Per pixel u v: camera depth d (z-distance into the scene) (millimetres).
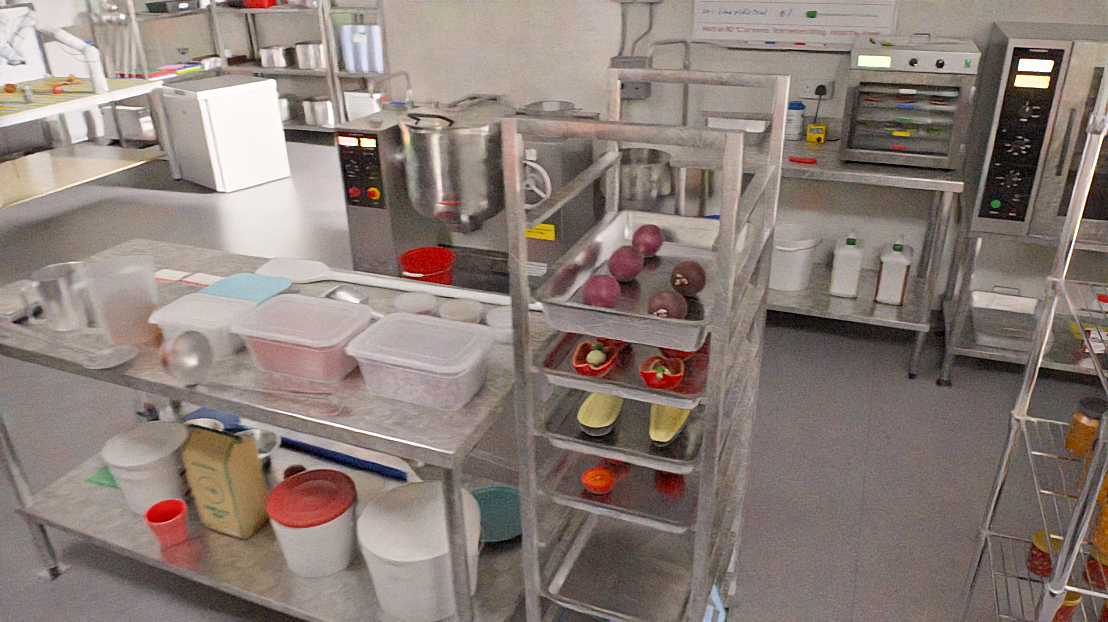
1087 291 3535
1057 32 2831
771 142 1606
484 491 2339
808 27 3511
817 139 3569
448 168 3696
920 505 2668
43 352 1884
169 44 8389
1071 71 2671
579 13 3895
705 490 1391
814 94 3605
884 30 3400
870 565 2421
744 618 2247
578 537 1850
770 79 1555
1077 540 1167
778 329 3873
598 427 1504
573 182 1536
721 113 3816
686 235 1759
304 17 7616
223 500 2149
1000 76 2791
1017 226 2944
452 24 4174
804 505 2685
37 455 3033
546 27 3988
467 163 3695
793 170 3207
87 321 2018
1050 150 2795
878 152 3139
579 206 3882
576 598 1722
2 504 2764
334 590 2016
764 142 3598
